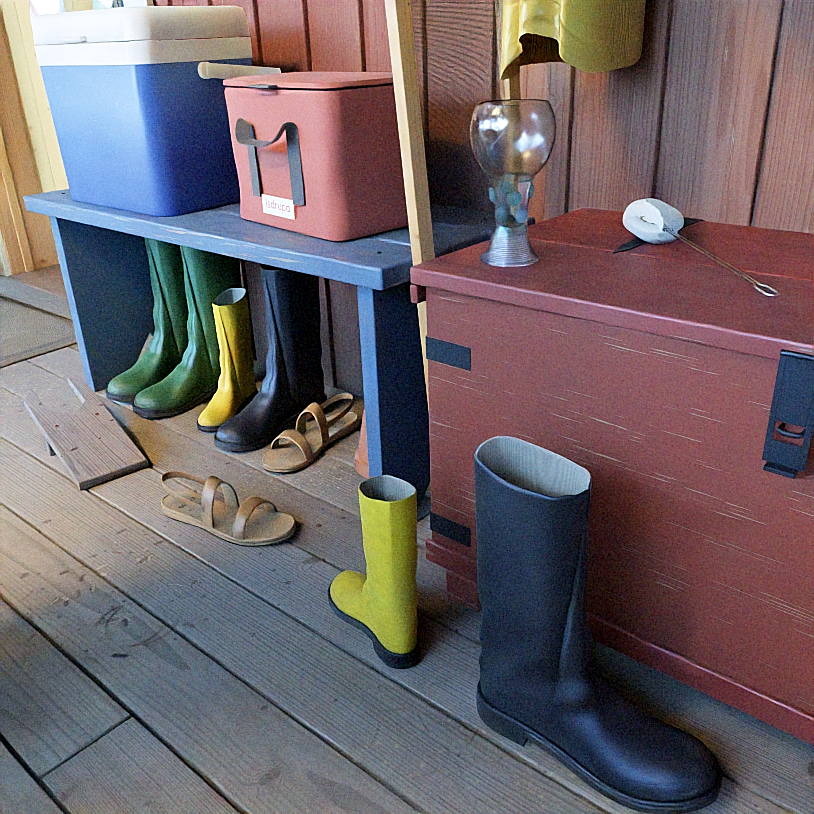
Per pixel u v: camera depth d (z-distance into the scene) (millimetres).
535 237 1071
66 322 2327
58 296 2593
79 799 861
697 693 964
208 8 1381
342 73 1264
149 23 1305
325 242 1217
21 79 2798
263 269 1537
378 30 1433
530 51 1079
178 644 1077
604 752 832
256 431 1572
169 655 1058
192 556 1272
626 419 849
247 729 940
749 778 854
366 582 1053
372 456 1263
